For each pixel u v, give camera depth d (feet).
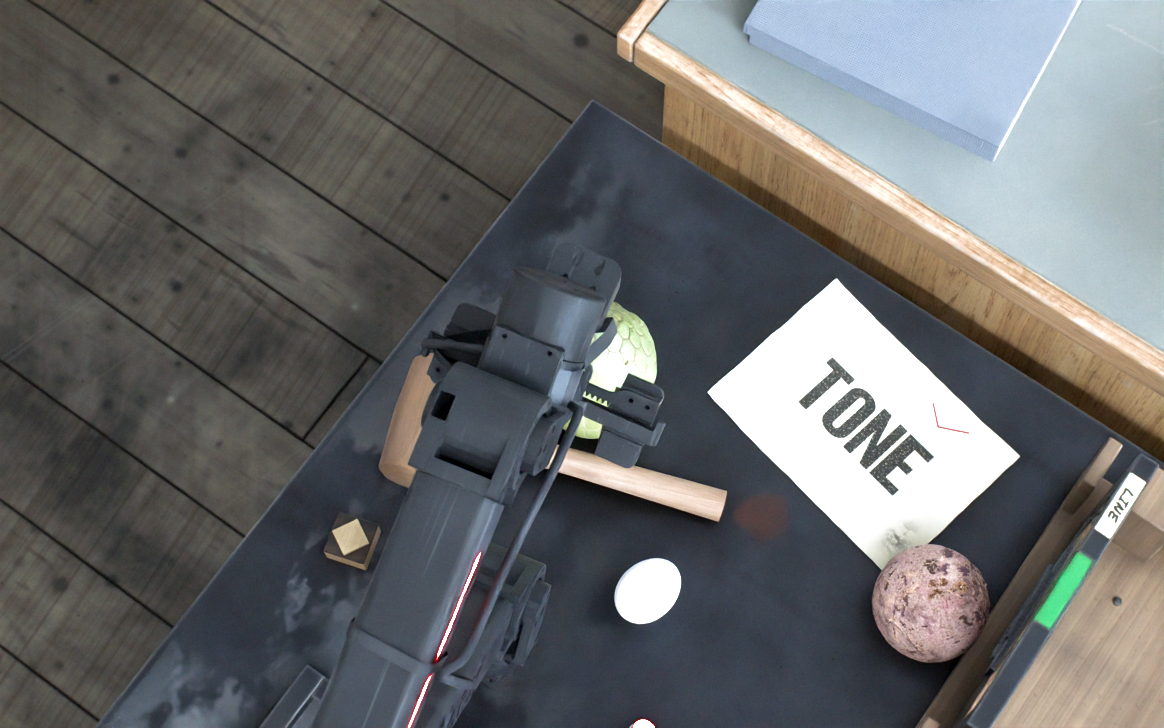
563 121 8.898
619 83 8.962
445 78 8.974
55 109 8.930
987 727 4.446
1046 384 6.022
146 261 8.675
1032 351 5.893
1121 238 5.486
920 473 5.255
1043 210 5.515
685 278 5.451
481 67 8.992
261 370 8.501
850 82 5.556
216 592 5.159
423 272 8.654
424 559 3.839
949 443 5.284
